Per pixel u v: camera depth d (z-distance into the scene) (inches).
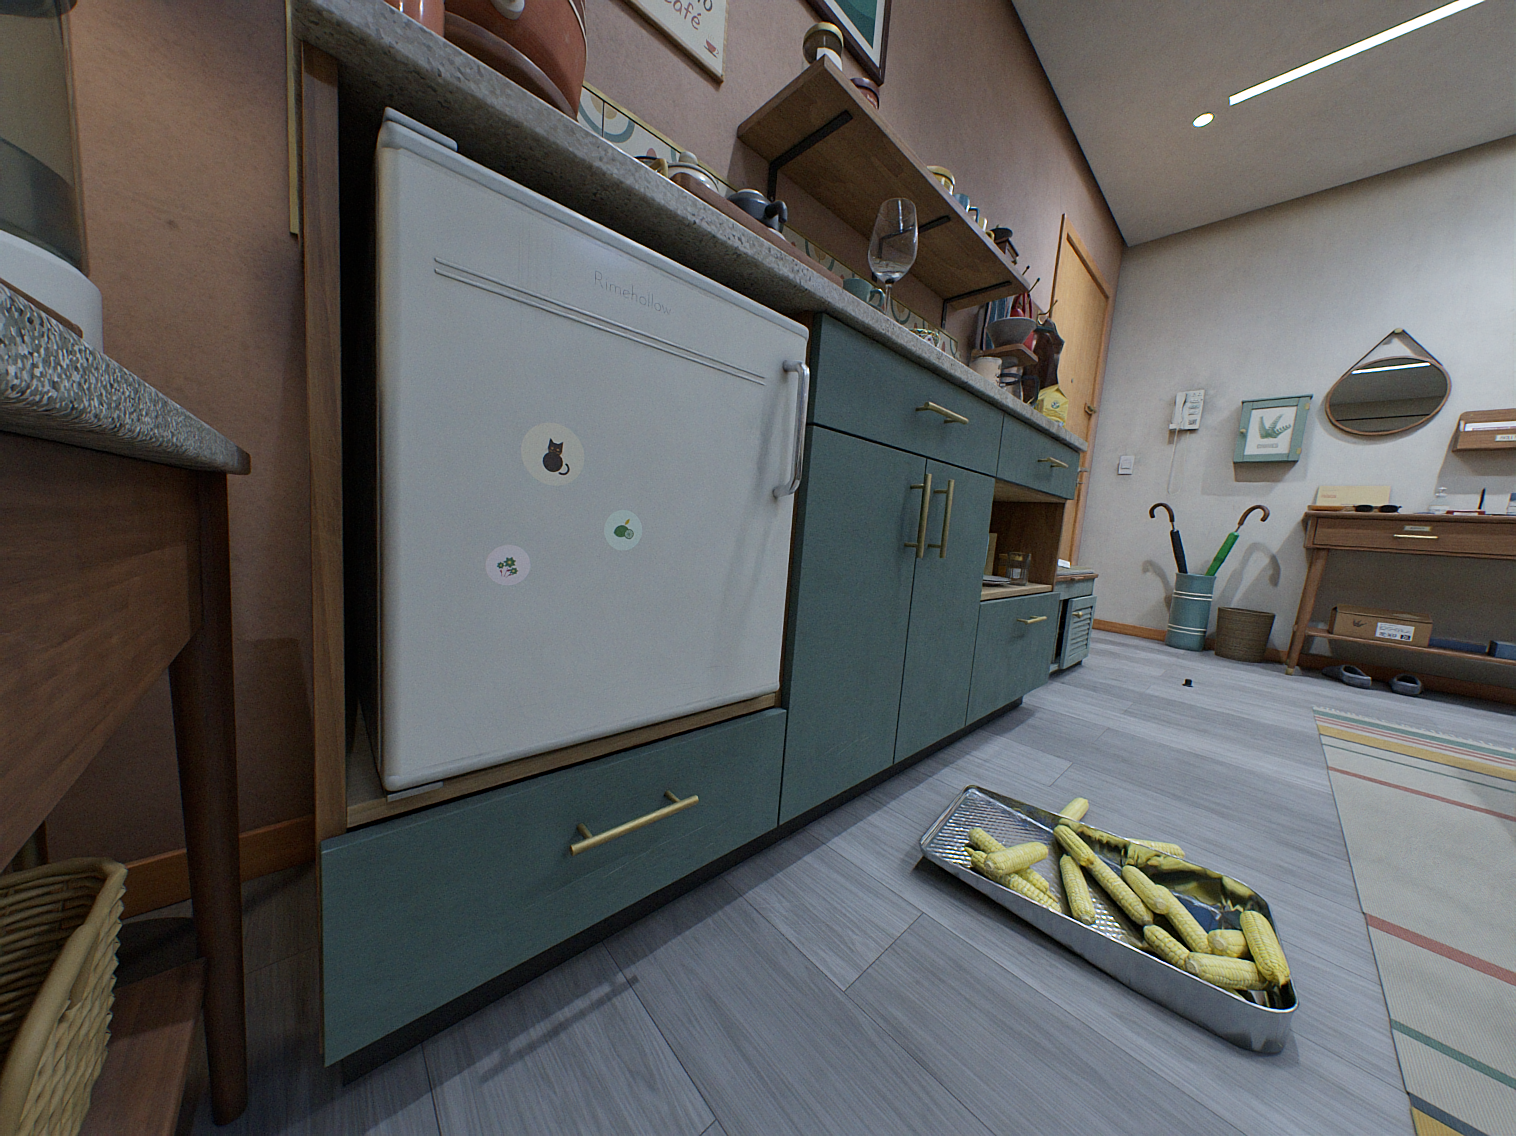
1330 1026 22.74
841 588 29.96
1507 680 83.90
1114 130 87.24
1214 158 91.72
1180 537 110.24
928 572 37.25
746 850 30.80
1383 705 76.84
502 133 15.20
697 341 20.27
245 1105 16.71
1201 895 30.01
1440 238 88.24
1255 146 88.36
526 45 21.55
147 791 23.76
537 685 17.55
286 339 25.03
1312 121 82.49
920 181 45.20
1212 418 110.77
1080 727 57.77
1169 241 115.85
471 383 14.99
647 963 23.29
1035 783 43.53
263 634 25.83
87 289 10.24
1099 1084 19.54
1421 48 69.67
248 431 24.53
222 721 14.92
